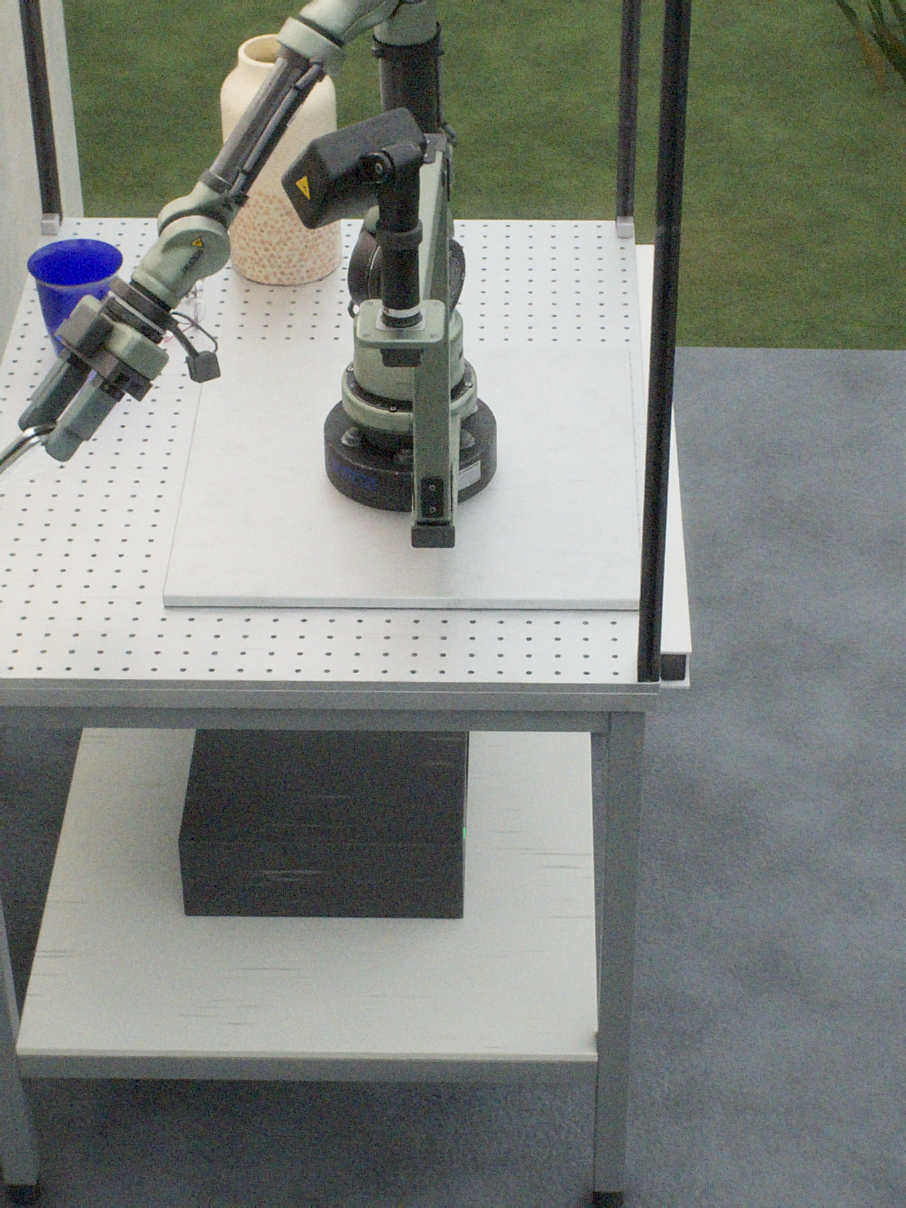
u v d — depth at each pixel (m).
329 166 1.909
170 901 2.892
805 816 3.360
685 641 2.464
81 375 2.406
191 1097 2.988
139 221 3.098
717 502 3.912
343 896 2.851
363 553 2.548
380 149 1.905
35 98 2.994
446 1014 2.756
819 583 3.752
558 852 2.952
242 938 2.846
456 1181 2.889
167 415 2.768
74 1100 2.986
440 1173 2.899
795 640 3.648
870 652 3.626
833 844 3.318
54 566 2.557
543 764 3.071
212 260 2.379
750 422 4.082
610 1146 2.792
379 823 2.831
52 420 2.412
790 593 3.733
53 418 2.410
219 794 2.870
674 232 2.138
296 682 2.418
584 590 2.499
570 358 2.826
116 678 2.420
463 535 2.570
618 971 2.641
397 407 2.565
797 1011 3.090
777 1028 3.068
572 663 2.434
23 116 3.693
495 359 2.826
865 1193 2.873
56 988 2.788
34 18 2.936
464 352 2.837
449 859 2.816
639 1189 2.879
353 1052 2.716
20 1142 2.807
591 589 2.500
